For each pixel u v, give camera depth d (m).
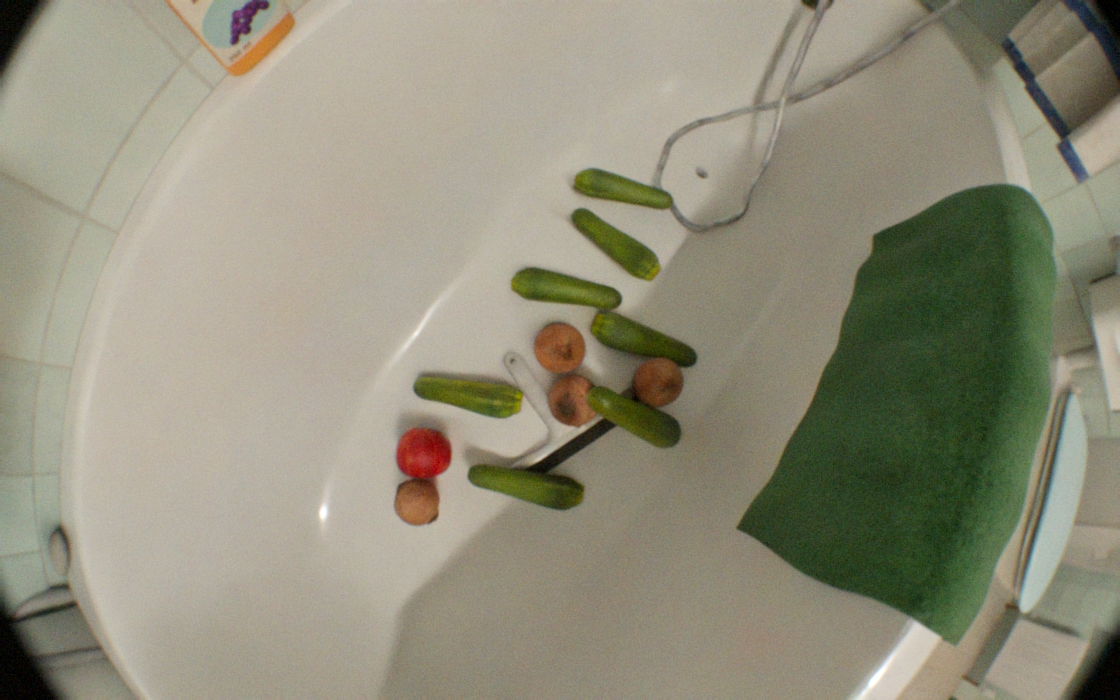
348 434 0.527
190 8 0.080
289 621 0.342
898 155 0.367
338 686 0.300
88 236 0.112
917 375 0.210
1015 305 0.132
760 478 0.355
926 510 0.140
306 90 0.204
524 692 0.355
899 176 0.361
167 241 0.165
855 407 0.268
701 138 0.624
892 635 0.112
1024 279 0.129
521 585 0.503
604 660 0.326
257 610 0.314
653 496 0.510
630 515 0.513
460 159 0.438
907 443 0.184
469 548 0.514
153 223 0.147
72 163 0.070
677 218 0.593
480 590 0.500
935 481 0.146
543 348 0.503
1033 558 0.190
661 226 0.600
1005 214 0.151
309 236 0.307
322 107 0.229
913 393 0.207
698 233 0.599
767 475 0.347
